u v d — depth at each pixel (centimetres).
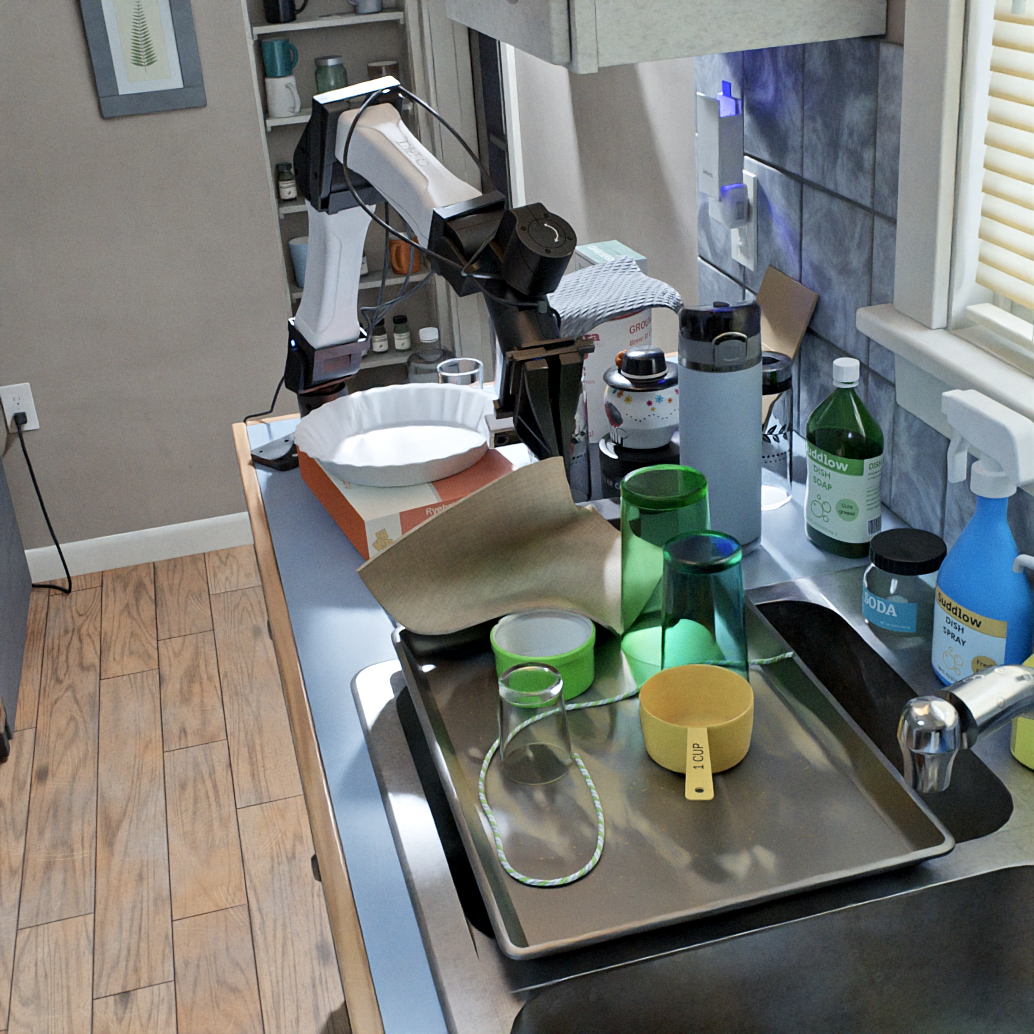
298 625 134.3
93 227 321.5
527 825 103.7
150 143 317.5
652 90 197.5
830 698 111.5
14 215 316.1
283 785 266.4
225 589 339.8
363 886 99.8
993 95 119.7
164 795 266.4
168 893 240.9
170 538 355.0
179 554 357.4
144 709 294.1
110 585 346.2
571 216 249.8
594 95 224.2
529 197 277.2
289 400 350.0
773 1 127.9
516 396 127.3
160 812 261.7
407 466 145.0
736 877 96.9
